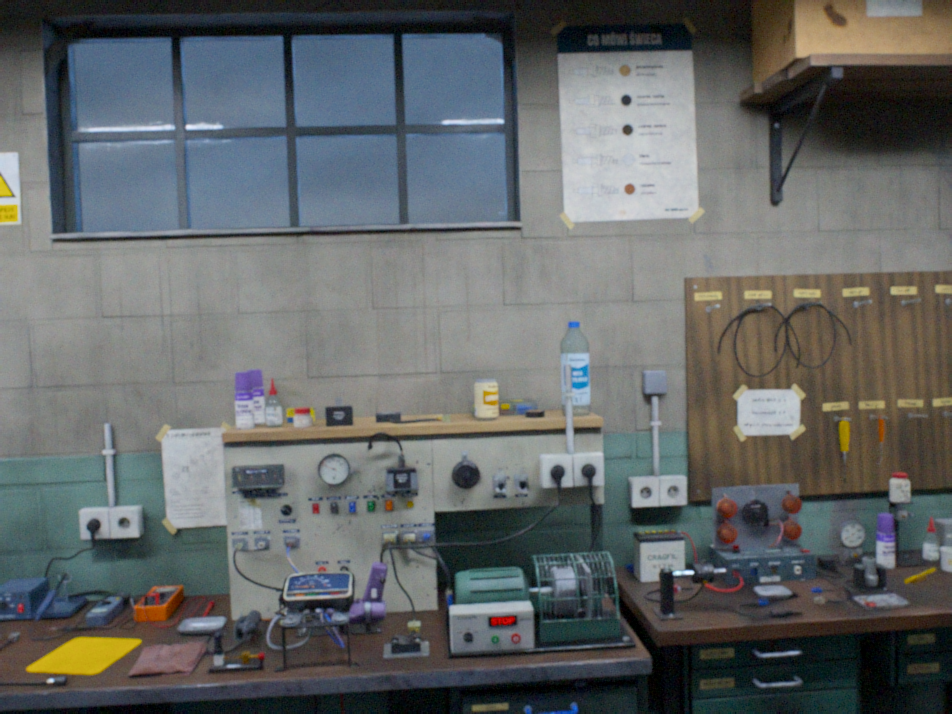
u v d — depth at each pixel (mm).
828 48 2165
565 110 2499
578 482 2265
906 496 2511
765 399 2573
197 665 1969
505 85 2596
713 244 2556
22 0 2373
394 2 2448
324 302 2482
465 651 1970
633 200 2529
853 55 2140
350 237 2477
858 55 2141
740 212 2557
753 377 2568
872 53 2144
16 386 2430
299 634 2134
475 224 2481
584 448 2308
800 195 2568
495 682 1915
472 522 2544
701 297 2543
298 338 2481
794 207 2568
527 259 2517
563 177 2510
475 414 2332
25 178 2403
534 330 2530
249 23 2506
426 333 2507
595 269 2533
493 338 2522
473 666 1920
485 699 1924
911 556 2573
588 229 2526
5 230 2407
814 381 2582
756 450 2580
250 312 2467
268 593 2265
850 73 2216
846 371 2588
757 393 2570
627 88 2509
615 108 2509
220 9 2414
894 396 2603
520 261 2516
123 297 2439
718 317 2551
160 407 2462
